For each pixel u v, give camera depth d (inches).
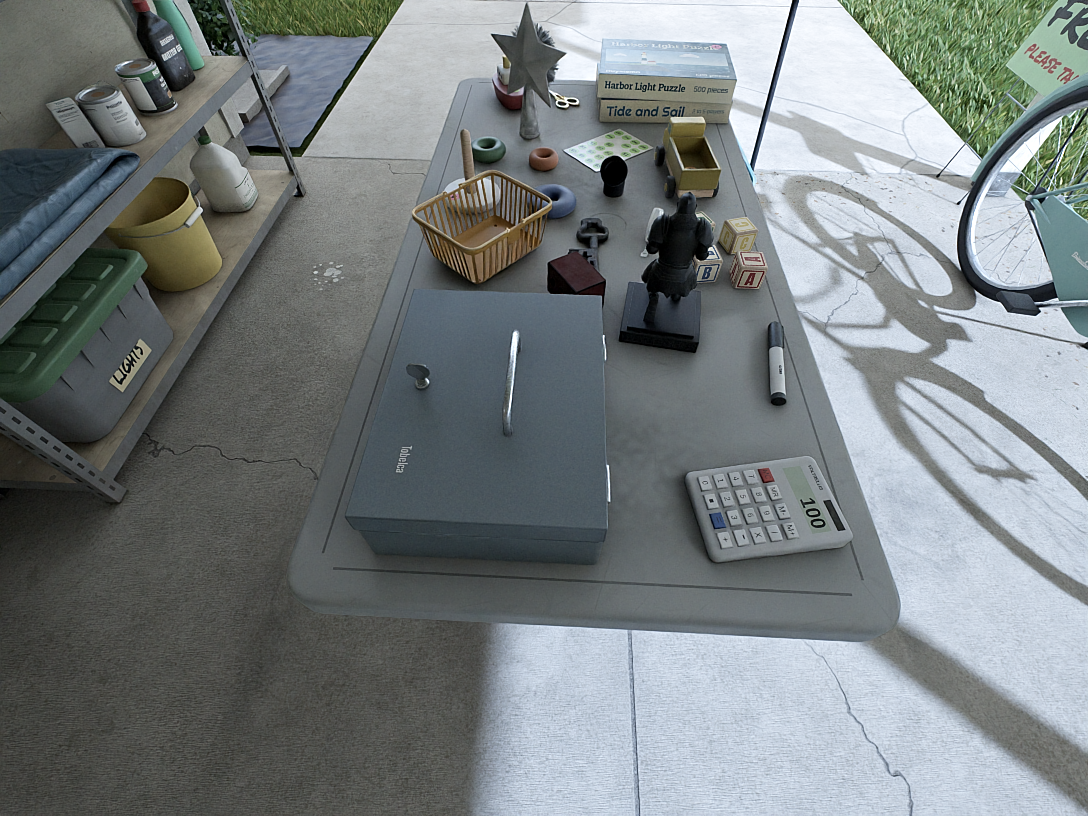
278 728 41.68
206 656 44.86
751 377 26.13
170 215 60.47
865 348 67.20
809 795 39.18
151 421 59.85
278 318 70.22
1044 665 44.64
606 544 20.80
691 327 26.82
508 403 18.81
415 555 20.26
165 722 41.90
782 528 20.56
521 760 40.44
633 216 34.60
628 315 27.61
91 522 52.31
